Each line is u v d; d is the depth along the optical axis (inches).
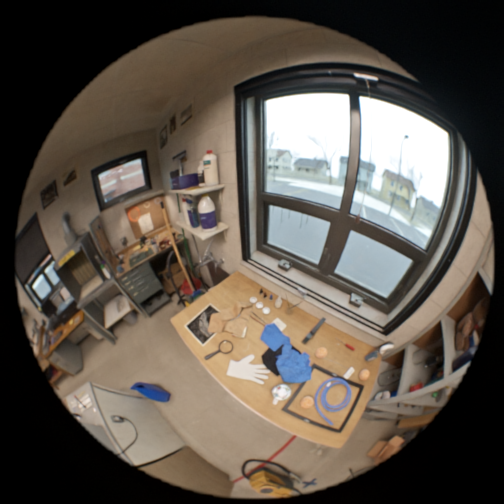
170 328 60.70
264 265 40.15
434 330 7.67
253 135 25.34
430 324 8.78
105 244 38.57
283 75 8.28
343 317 25.72
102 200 40.34
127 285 47.57
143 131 35.94
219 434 21.01
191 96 19.27
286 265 38.61
